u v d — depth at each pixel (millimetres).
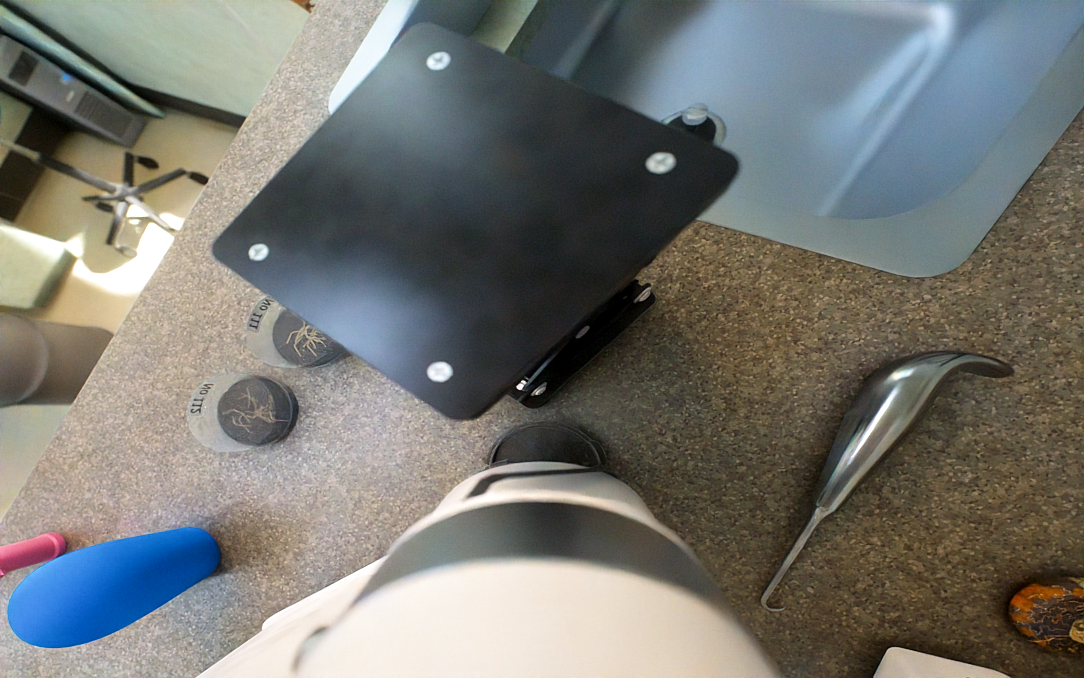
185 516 210
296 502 197
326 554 192
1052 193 144
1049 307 142
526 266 75
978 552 141
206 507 207
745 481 158
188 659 204
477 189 78
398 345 80
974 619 140
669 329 167
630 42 336
